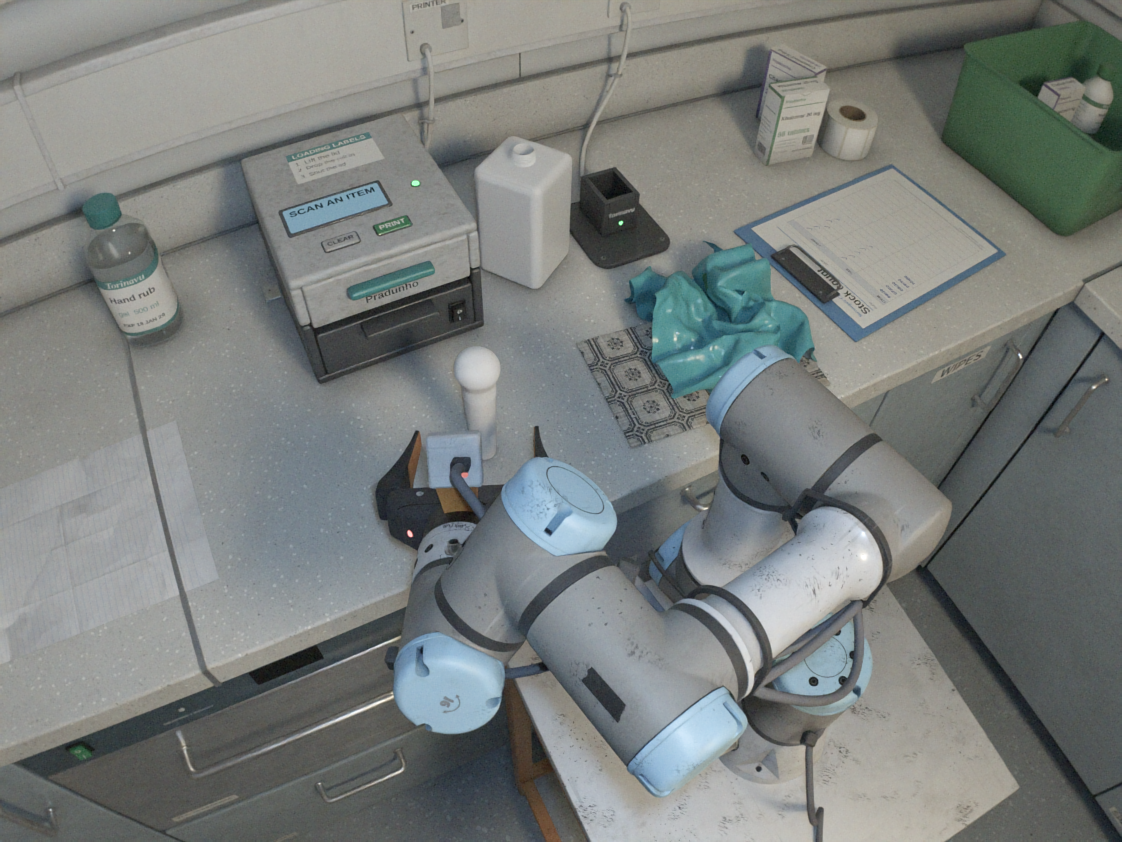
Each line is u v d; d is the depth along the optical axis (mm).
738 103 1261
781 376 538
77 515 776
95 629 705
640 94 1202
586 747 804
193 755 863
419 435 729
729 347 876
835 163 1176
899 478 492
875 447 507
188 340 923
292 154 885
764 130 1132
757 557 650
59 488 794
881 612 901
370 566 762
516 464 837
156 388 879
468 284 880
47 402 861
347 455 836
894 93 1317
